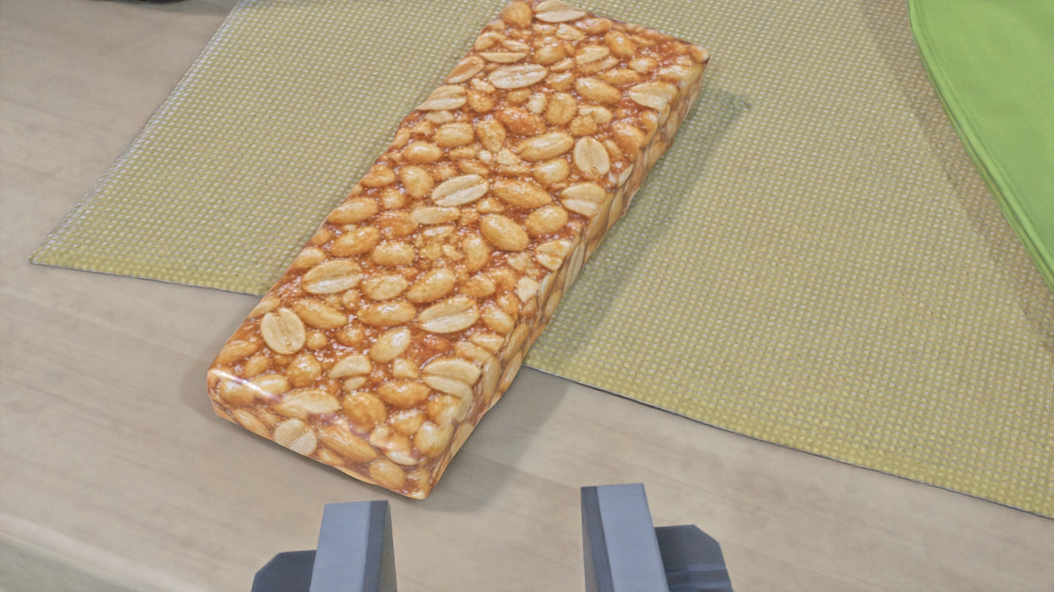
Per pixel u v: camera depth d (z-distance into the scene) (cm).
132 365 34.0
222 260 35.7
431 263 33.7
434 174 35.3
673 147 38.3
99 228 36.1
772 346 34.6
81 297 35.1
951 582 31.3
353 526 19.6
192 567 31.1
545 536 31.7
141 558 31.2
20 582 32.5
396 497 32.2
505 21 38.5
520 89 37.0
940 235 36.7
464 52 40.1
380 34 40.4
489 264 33.7
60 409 33.3
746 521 32.0
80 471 32.4
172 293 35.2
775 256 36.2
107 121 38.4
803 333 34.8
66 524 31.6
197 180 37.1
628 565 18.4
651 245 36.3
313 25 40.5
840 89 39.7
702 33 40.8
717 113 39.0
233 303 35.1
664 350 34.3
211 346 34.4
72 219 36.3
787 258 36.2
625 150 36.0
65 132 38.2
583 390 33.9
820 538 31.8
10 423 33.0
